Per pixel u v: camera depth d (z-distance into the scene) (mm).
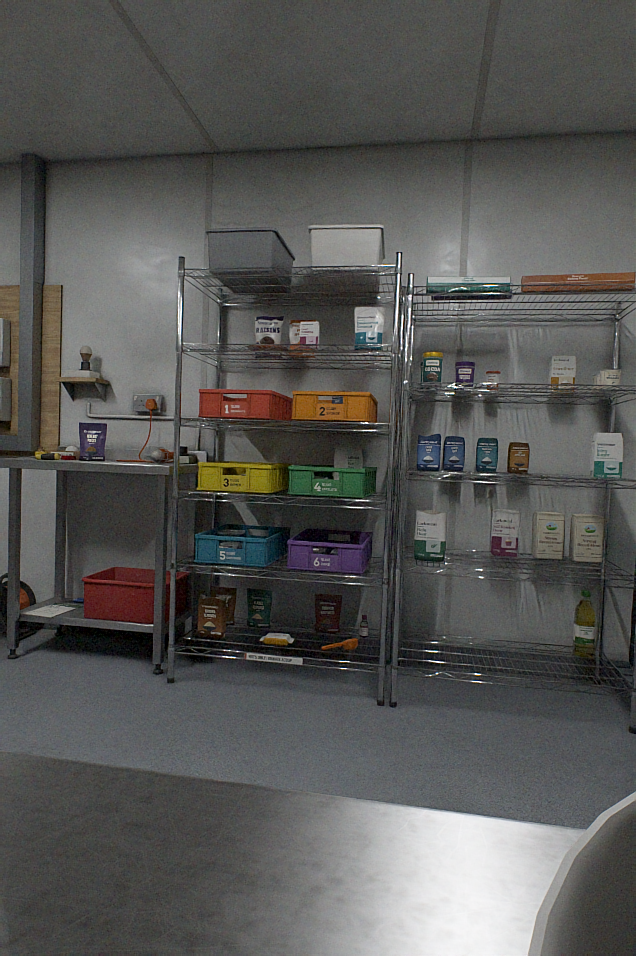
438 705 2374
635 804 68
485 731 2164
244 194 2895
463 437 2758
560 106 2424
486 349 2727
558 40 2042
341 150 2808
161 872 119
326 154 2820
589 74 2216
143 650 2886
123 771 155
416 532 2416
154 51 2175
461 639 2792
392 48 2113
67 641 2976
